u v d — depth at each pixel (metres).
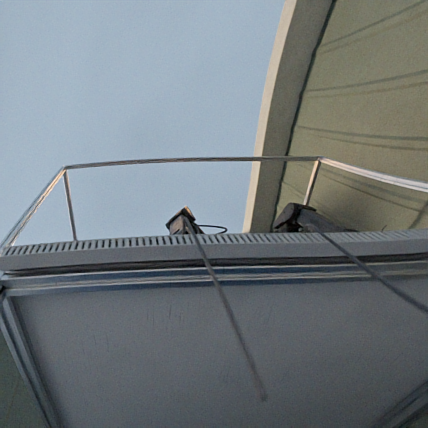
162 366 0.758
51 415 0.858
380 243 0.481
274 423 0.945
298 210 0.844
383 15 1.454
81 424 0.964
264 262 0.534
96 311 0.648
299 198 2.200
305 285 0.581
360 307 0.611
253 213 2.698
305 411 0.897
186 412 0.899
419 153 1.259
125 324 0.670
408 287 0.571
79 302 0.634
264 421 0.936
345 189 1.680
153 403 0.869
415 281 0.560
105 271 0.538
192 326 0.667
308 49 1.890
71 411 0.914
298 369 0.757
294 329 0.662
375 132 1.457
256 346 0.702
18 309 0.641
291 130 2.190
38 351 0.739
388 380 0.783
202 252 0.422
